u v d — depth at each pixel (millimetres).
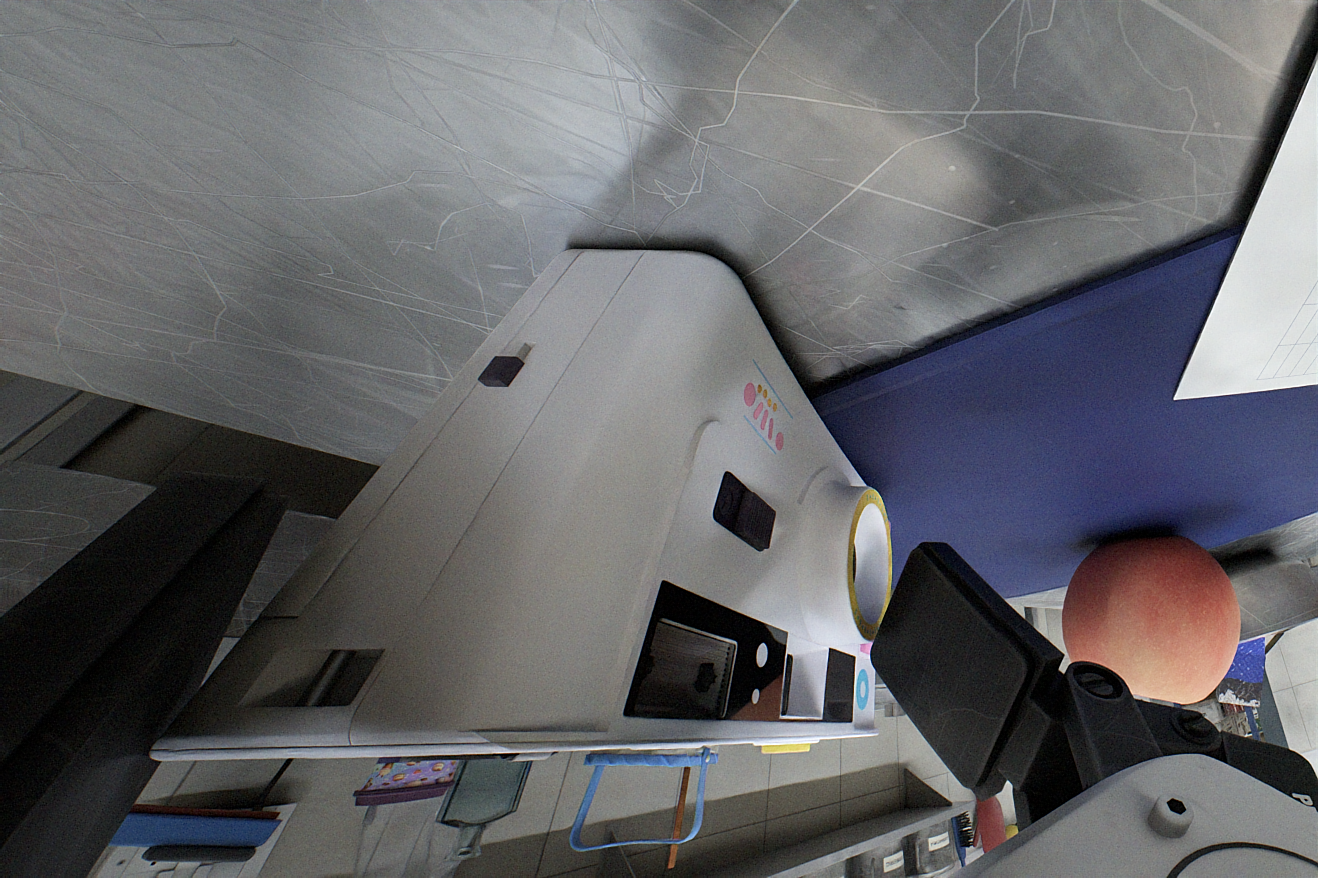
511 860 378
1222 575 209
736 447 59
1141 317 100
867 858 836
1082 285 91
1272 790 51
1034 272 86
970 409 108
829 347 85
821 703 67
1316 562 2358
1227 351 115
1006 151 68
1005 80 60
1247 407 144
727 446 56
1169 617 178
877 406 99
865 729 82
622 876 464
